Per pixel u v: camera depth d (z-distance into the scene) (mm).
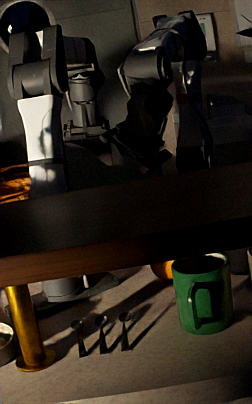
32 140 929
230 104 3028
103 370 730
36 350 758
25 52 946
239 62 2966
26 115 929
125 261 606
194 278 747
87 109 1199
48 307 920
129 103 1008
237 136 2737
